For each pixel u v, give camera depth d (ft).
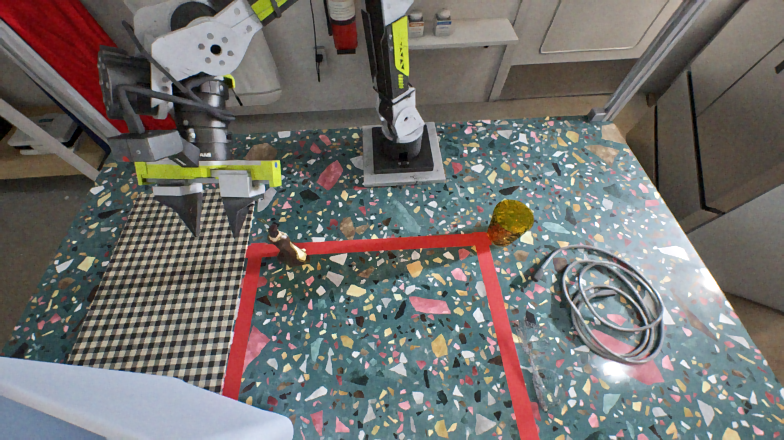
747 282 4.198
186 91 1.033
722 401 1.565
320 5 4.998
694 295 1.847
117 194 2.329
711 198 3.487
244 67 5.354
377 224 2.147
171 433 0.749
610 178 2.314
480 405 1.577
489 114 6.680
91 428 0.636
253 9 1.014
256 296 1.897
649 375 1.632
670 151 4.562
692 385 1.605
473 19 5.287
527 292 1.877
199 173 1.161
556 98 6.908
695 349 1.693
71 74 4.188
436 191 2.284
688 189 3.900
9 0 3.523
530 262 1.977
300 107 6.742
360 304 1.859
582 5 5.239
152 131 0.995
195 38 0.969
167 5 1.035
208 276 1.966
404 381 1.641
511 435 1.510
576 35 5.694
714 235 3.808
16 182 5.953
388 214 2.188
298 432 1.534
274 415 1.484
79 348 1.755
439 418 1.552
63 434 1.227
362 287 1.914
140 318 1.836
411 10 5.149
